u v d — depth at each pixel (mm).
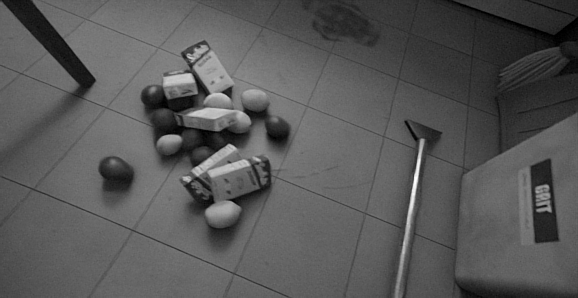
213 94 868
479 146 1007
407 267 750
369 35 1189
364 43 1163
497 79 1176
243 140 888
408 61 1152
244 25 1114
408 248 770
